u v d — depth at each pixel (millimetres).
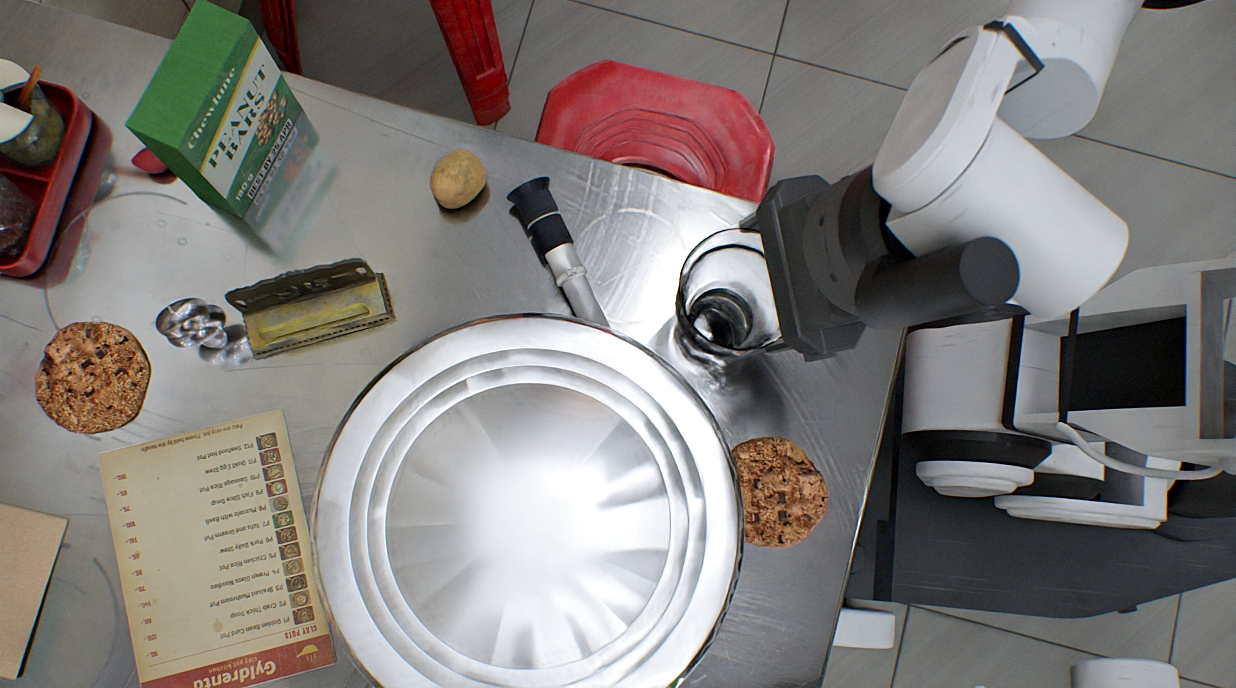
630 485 765
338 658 866
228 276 914
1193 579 1490
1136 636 1643
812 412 916
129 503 876
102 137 929
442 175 889
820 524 901
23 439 884
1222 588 1661
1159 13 1817
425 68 1744
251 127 862
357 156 936
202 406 895
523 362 777
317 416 897
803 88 1766
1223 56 1809
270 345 886
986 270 519
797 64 1773
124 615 864
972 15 1801
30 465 881
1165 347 922
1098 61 575
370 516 754
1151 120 1784
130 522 874
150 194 923
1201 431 855
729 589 758
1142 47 1805
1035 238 537
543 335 781
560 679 741
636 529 761
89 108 933
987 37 547
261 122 875
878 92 1771
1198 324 865
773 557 895
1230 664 1642
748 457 897
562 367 777
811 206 665
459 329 780
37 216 879
